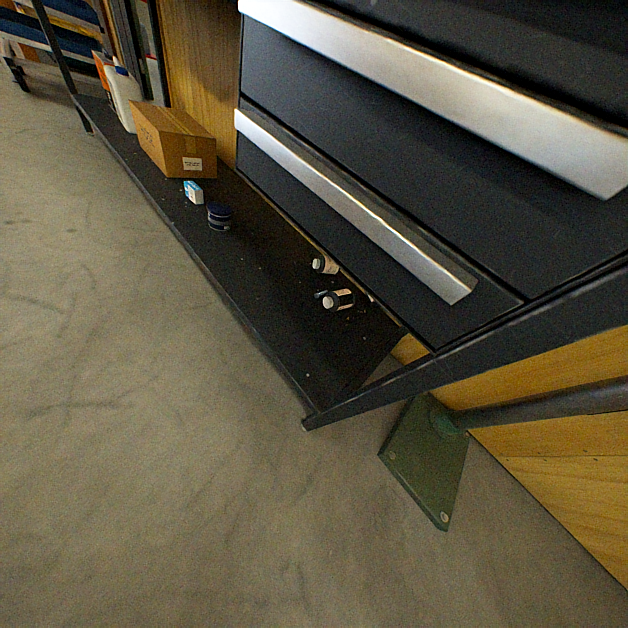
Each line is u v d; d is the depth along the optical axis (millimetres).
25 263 780
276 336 699
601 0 113
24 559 426
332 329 802
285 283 872
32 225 883
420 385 304
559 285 176
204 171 1151
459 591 622
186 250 1088
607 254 148
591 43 120
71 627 400
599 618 700
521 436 818
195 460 604
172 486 557
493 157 167
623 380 479
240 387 766
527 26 132
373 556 606
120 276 875
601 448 663
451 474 786
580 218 150
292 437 723
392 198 233
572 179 127
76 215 990
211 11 1036
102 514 492
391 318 1022
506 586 668
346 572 568
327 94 236
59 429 552
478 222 190
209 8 1037
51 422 555
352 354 761
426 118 186
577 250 156
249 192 1252
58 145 1260
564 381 660
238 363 818
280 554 547
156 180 1011
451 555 669
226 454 636
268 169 350
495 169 169
